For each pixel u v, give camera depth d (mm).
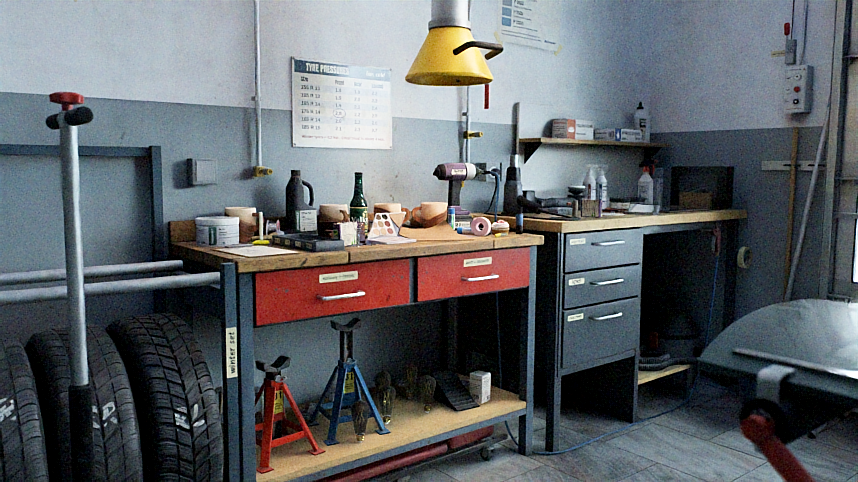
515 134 3189
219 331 2366
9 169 1939
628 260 2843
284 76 2441
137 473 1587
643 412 3112
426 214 2615
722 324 3574
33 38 1950
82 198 2063
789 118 3254
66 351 1645
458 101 2956
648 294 3910
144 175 2169
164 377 1688
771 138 3324
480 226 2919
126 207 2143
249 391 1886
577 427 2926
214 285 1813
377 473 2297
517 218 2573
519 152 3173
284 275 1916
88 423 1379
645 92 3798
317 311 1992
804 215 3147
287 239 2109
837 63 2982
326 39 2534
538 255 2670
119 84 2101
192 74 2237
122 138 2119
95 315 2112
